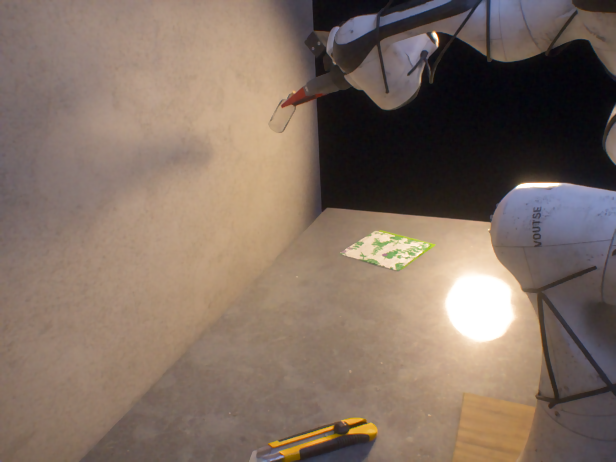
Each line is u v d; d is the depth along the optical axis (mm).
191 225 1083
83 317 830
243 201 1280
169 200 1006
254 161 1312
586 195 503
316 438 746
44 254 748
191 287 1107
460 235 1396
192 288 1111
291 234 1580
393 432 765
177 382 896
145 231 949
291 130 1503
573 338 482
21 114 691
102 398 889
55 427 800
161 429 796
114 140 854
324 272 1241
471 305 1073
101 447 768
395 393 842
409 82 900
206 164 1112
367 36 832
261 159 1347
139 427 802
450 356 922
